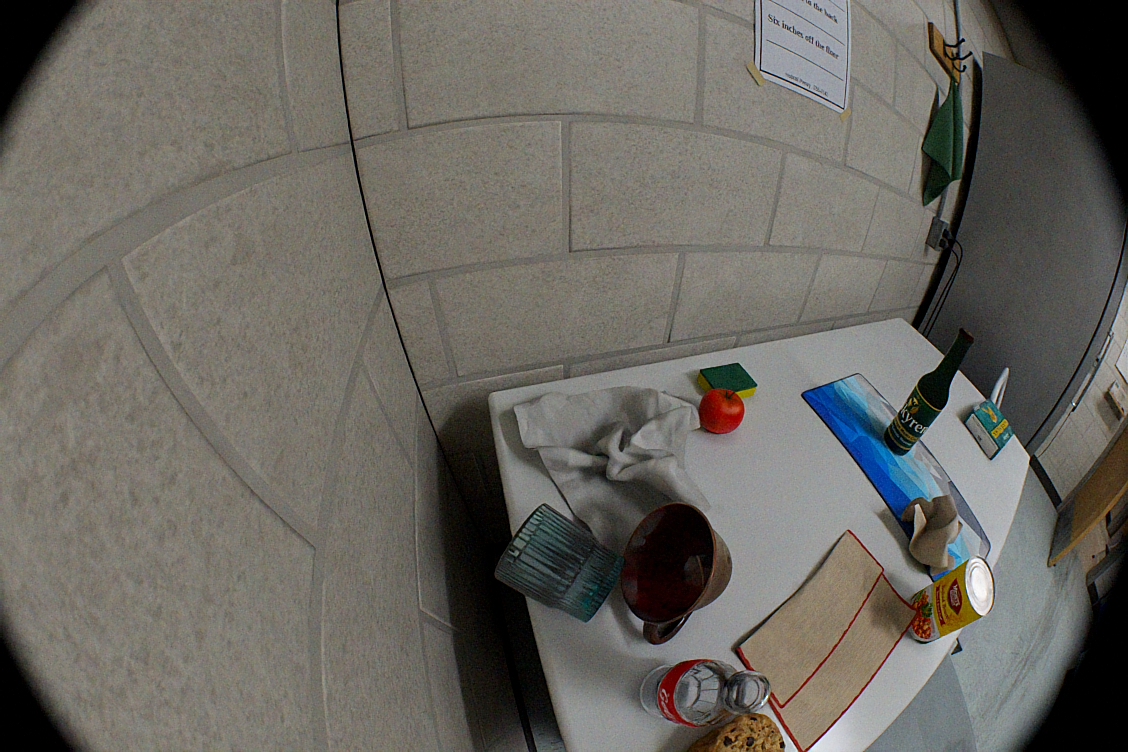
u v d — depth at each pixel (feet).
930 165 1.501
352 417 0.933
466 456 2.432
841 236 1.894
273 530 0.440
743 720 0.525
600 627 0.881
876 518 0.990
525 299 1.748
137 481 0.187
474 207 1.382
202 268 0.345
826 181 1.574
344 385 0.912
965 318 2.119
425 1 0.732
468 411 2.151
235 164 0.391
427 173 1.231
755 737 0.468
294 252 0.664
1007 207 1.046
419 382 1.919
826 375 1.699
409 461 1.474
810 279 2.110
